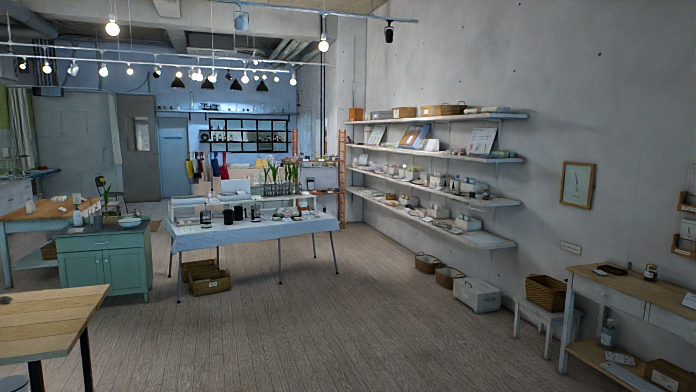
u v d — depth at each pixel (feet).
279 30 22.512
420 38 18.055
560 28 10.876
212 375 9.537
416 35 18.390
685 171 8.136
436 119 14.654
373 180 24.053
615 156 9.537
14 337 6.460
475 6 14.273
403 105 19.914
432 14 17.014
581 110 10.362
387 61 21.488
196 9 21.033
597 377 9.646
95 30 28.443
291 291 14.584
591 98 10.076
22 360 5.962
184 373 9.602
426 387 9.188
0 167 23.115
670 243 8.460
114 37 30.499
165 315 12.581
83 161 30.150
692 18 7.910
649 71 8.723
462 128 15.308
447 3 15.923
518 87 12.444
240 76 33.794
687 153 8.089
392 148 18.602
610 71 9.570
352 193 25.450
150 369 9.745
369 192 22.247
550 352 10.358
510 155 12.584
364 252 19.407
